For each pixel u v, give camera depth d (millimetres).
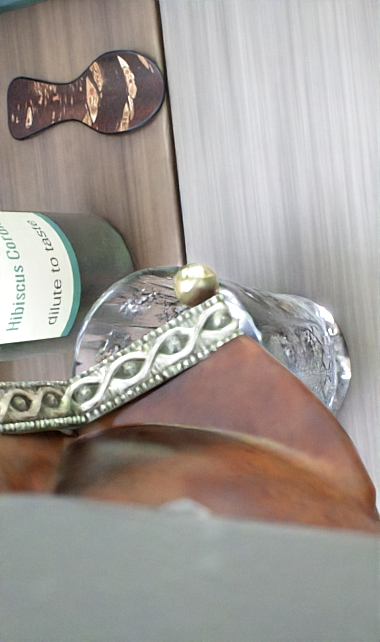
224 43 463
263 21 451
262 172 457
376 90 423
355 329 437
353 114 430
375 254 429
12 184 543
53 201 528
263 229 459
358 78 428
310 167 443
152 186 492
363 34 425
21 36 531
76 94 511
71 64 514
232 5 459
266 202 457
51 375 538
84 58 509
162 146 486
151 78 485
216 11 464
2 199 548
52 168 526
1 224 434
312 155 442
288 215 451
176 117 481
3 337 429
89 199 514
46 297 441
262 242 460
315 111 440
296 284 452
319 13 435
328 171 439
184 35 475
